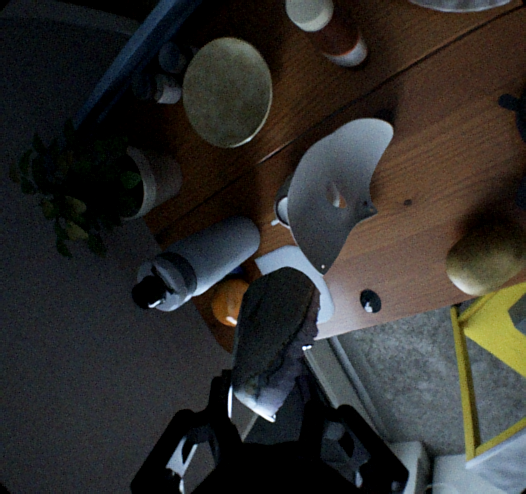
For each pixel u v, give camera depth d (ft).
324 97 1.261
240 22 1.295
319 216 1.227
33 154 1.597
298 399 0.663
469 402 2.214
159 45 1.453
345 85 1.209
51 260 1.491
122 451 1.399
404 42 1.063
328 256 1.192
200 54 1.240
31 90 1.701
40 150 1.237
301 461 0.448
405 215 1.283
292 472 0.428
